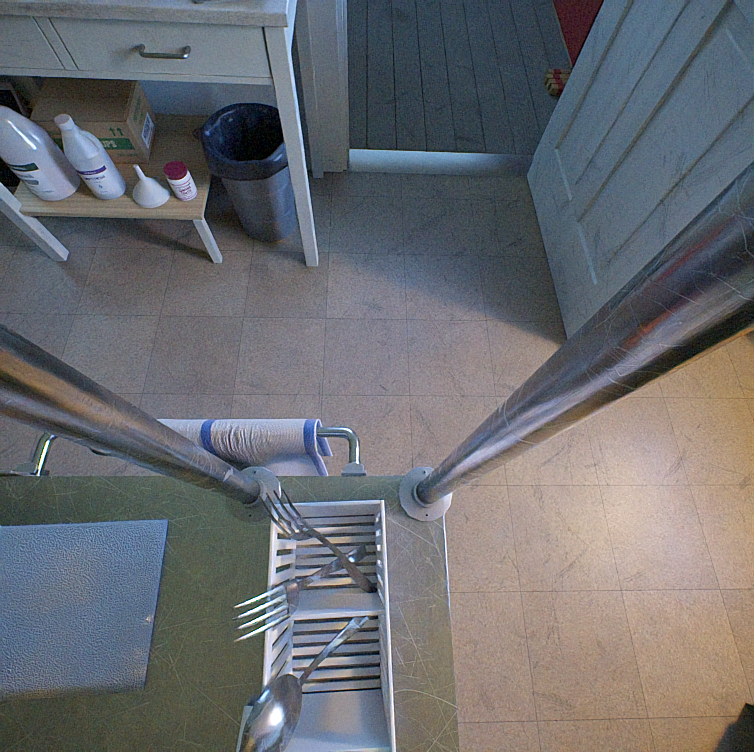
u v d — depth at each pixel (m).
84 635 0.394
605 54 1.303
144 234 1.666
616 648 1.171
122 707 0.378
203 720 0.377
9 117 1.187
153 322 1.513
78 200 1.403
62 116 1.197
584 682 1.137
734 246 0.071
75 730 0.371
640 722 1.107
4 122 1.182
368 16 2.317
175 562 0.426
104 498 0.448
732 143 0.865
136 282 1.576
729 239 0.072
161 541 0.429
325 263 1.647
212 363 1.459
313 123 1.587
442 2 2.402
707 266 0.076
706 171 0.929
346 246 1.685
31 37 0.898
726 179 0.881
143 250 1.635
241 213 1.547
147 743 0.369
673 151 1.031
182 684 0.387
